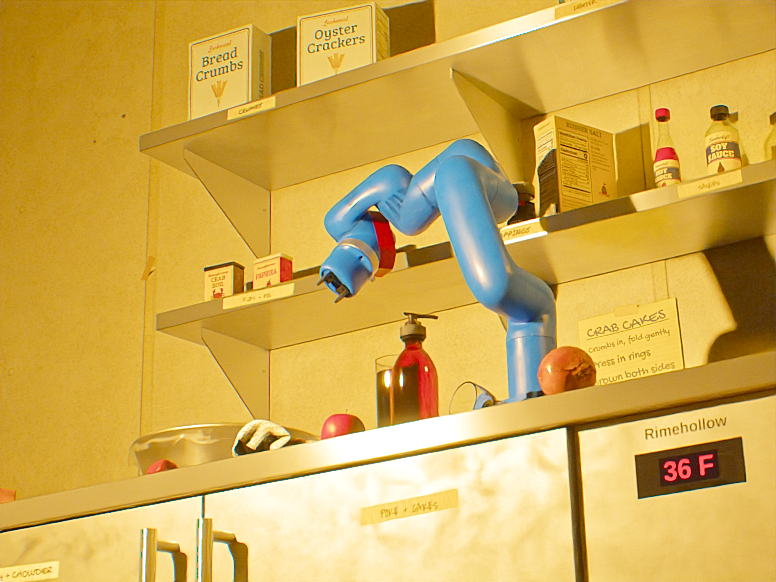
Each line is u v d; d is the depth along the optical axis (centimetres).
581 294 253.6
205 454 210.2
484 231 202.8
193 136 263.2
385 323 270.2
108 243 307.1
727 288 241.7
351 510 175.8
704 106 253.1
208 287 268.3
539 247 236.7
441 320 264.9
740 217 231.2
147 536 180.8
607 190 243.9
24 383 306.7
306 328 268.3
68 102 324.5
